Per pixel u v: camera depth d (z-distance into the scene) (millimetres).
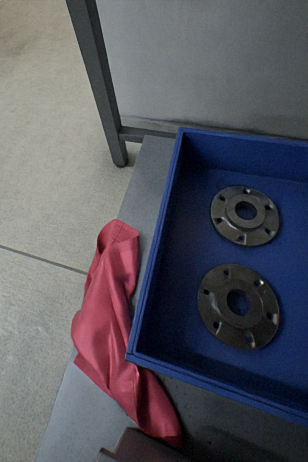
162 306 469
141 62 731
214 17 580
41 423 550
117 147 793
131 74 776
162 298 476
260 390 391
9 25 1555
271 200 551
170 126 888
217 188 582
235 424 378
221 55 646
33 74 1247
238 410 385
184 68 706
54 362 606
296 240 501
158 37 657
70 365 442
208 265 497
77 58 1273
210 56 657
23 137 1023
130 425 392
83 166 907
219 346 427
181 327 448
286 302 448
